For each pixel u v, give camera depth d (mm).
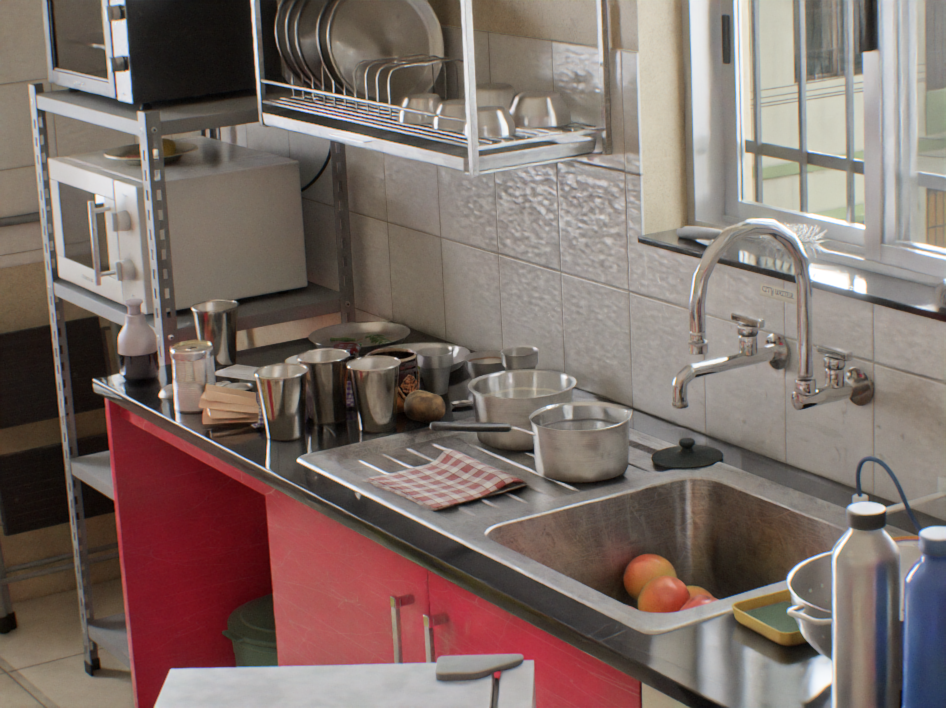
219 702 2652
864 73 3254
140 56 4278
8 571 5247
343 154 4395
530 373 3682
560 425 3503
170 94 4327
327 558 3432
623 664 2728
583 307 3825
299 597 3545
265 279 4459
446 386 3888
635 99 3589
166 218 4220
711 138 3648
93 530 5501
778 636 2717
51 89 5218
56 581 5474
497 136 3585
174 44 4311
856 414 3256
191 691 2688
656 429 3626
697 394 3586
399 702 2629
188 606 4281
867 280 3252
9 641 5184
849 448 3283
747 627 2788
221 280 4407
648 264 3639
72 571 5492
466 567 3049
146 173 4396
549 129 3647
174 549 4241
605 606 2872
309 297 4477
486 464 3504
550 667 2918
